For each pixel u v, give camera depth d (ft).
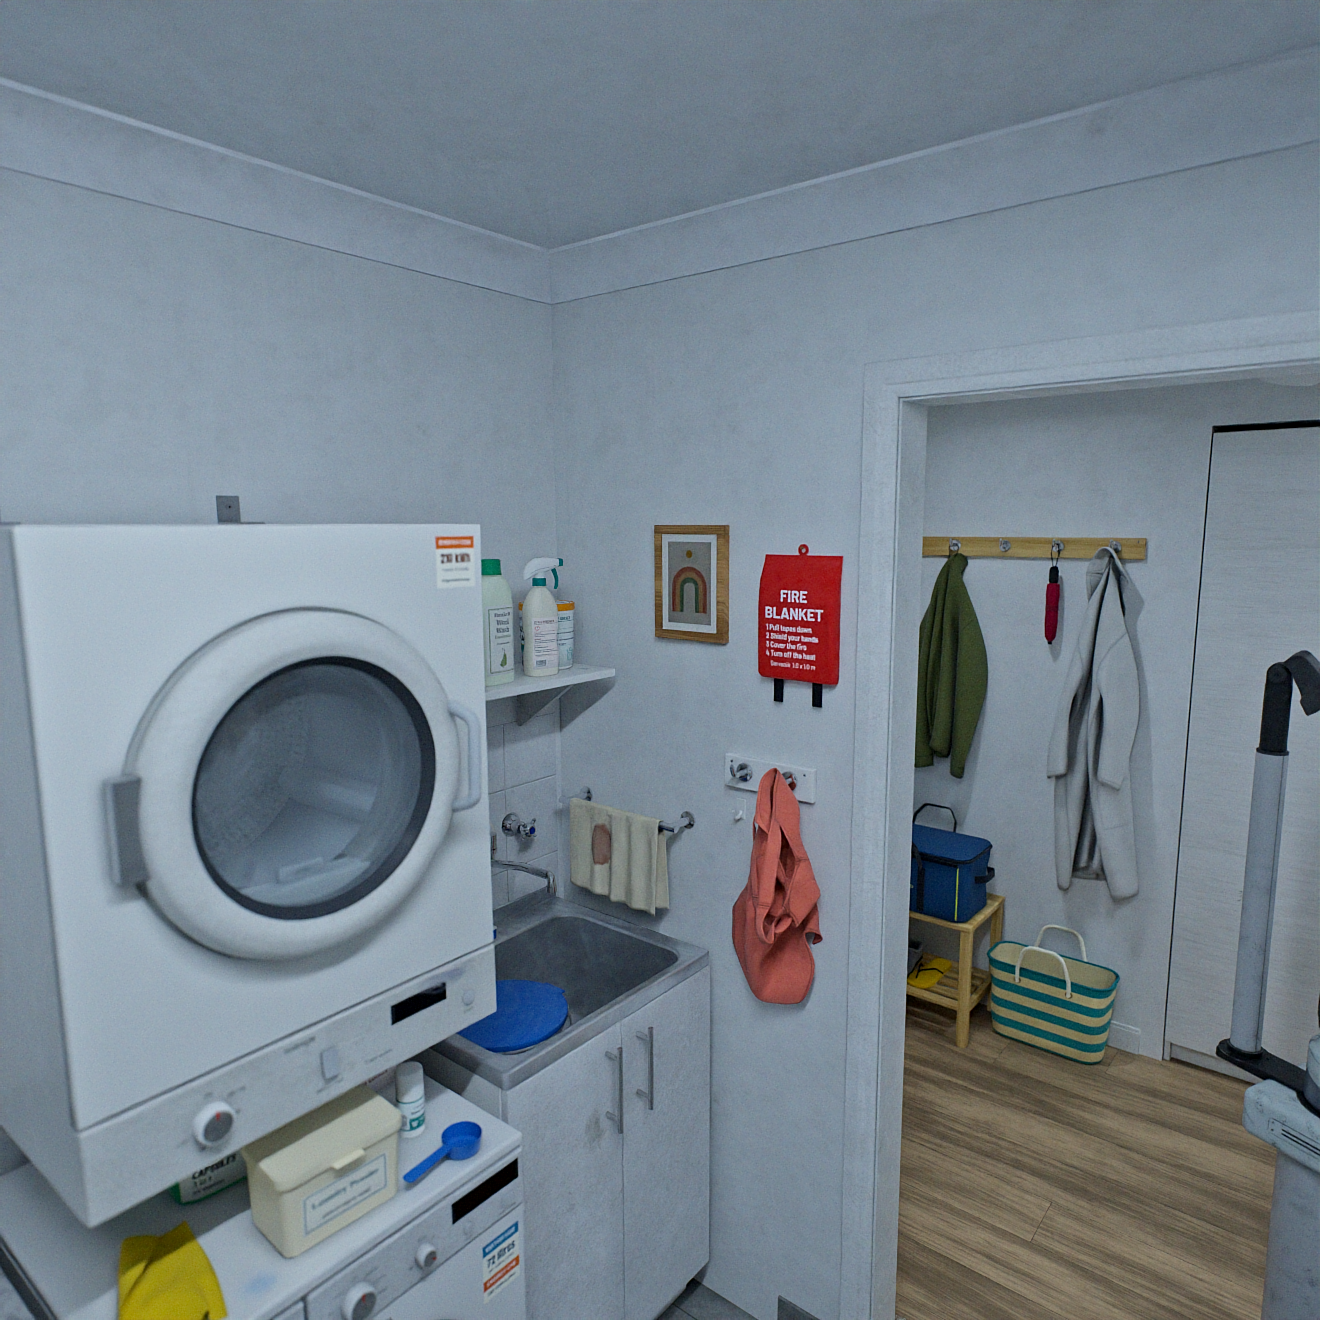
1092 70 4.084
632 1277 6.365
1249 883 5.788
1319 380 7.647
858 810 5.921
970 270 5.148
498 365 6.817
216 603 3.604
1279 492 9.078
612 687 7.233
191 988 3.664
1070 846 10.346
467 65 4.015
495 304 6.746
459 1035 5.690
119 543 3.316
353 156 5.008
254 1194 4.225
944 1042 10.757
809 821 6.233
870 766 5.835
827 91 4.267
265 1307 3.850
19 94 4.216
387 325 6.070
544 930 7.326
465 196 5.622
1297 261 4.233
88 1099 3.405
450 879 4.635
